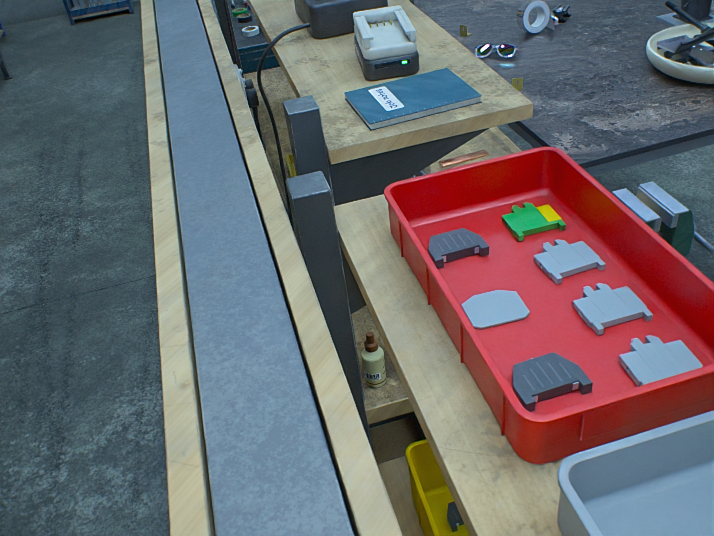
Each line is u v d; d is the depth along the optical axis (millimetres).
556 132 1800
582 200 613
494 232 626
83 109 4496
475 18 2558
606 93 1946
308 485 321
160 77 765
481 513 410
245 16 2569
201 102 695
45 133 4259
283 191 1614
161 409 2325
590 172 1703
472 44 2356
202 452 348
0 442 2290
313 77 973
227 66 767
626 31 2292
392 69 929
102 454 2200
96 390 2432
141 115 4311
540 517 403
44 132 4273
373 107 851
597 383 474
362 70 953
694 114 1793
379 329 564
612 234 577
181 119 667
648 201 1220
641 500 401
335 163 808
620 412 411
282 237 487
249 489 323
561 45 2260
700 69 1852
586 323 519
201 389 378
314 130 787
